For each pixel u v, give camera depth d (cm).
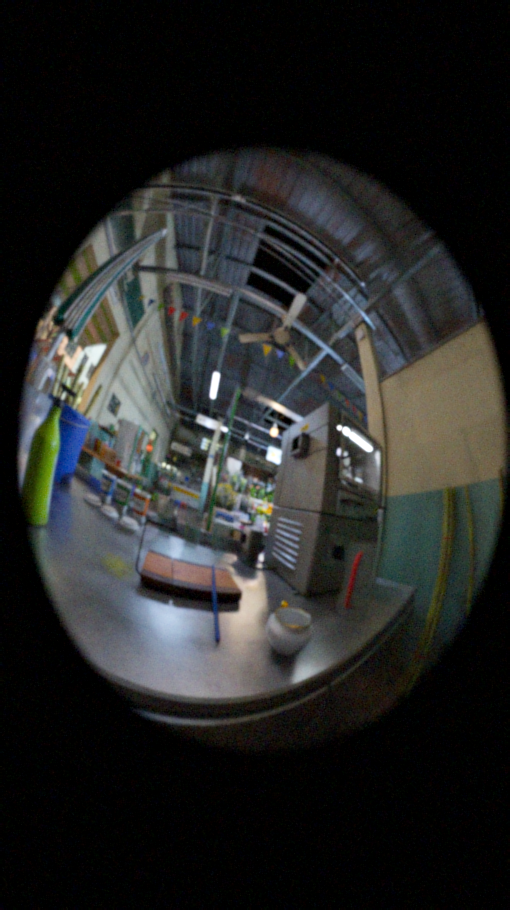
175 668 8.5
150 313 253.4
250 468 646.8
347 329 217.9
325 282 238.2
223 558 58.0
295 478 64.0
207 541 69.1
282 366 669.9
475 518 28.7
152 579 21.8
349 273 192.1
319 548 43.3
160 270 145.0
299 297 149.9
